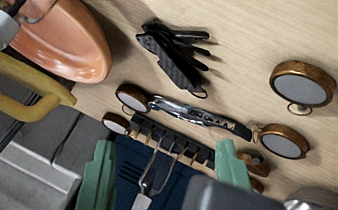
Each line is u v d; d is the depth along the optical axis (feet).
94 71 1.417
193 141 1.699
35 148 5.157
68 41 1.372
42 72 1.664
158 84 1.410
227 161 0.808
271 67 1.026
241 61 1.064
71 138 5.260
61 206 4.967
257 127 1.285
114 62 1.423
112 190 0.840
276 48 0.954
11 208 7.168
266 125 1.292
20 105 1.606
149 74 1.377
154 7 1.038
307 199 1.483
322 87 0.925
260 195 0.345
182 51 1.155
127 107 1.743
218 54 1.085
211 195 0.336
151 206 5.120
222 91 1.245
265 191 1.846
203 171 2.017
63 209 4.960
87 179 0.760
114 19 1.177
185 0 0.957
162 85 1.403
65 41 1.383
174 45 1.101
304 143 1.238
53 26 1.322
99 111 1.967
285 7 0.830
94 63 1.415
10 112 1.599
